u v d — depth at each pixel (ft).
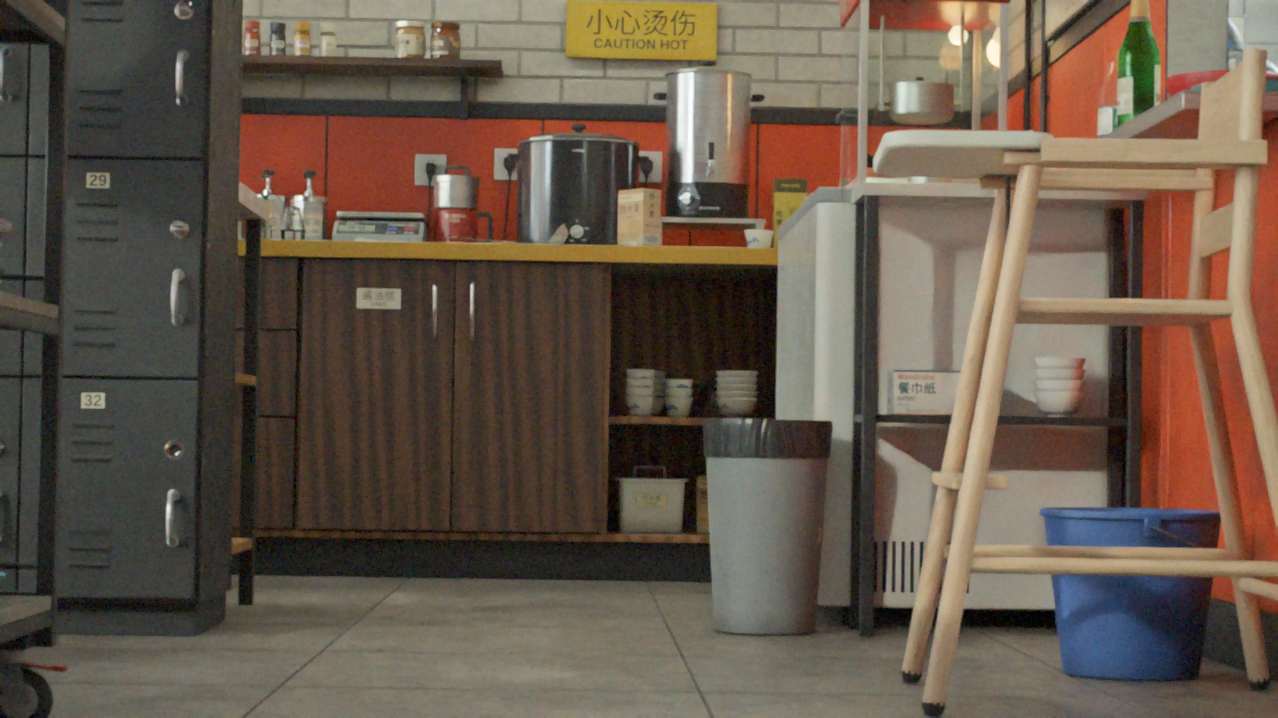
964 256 16.396
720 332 23.224
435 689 11.910
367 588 19.684
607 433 21.242
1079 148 11.248
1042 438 16.370
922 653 12.550
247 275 17.586
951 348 16.375
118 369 14.678
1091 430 16.379
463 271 21.192
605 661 13.556
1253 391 11.195
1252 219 11.273
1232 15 23.503
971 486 11.140
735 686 12.284
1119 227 16.297
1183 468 15.062
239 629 15.366
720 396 21.582
